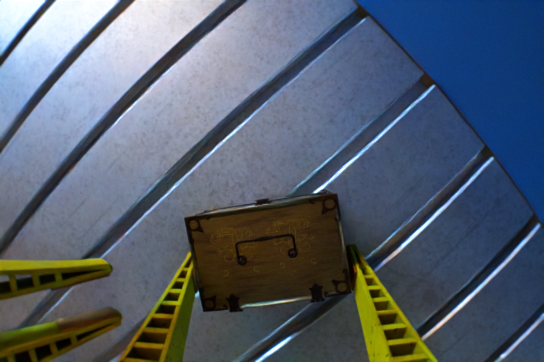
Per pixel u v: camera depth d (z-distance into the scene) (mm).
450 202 192
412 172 193
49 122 214
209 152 216
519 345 186
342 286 153
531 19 94
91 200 210
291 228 155
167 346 113
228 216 157
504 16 105
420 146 193
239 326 202
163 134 206
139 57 208
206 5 204
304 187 211
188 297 147
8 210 217
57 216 213
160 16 206
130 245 208
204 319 204
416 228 198
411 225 205
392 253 196
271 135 200
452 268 191
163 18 206
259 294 156
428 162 193
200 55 204
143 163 207
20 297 217
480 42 129
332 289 153
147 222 207
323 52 199
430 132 192
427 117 193
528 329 187
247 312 202
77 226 211
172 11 206
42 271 96
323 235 154
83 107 211
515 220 187
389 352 108
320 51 210
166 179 214
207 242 158
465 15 125
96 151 210
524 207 187
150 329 120
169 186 218
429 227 193
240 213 157
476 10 116
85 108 211
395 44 194
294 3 199
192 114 204
